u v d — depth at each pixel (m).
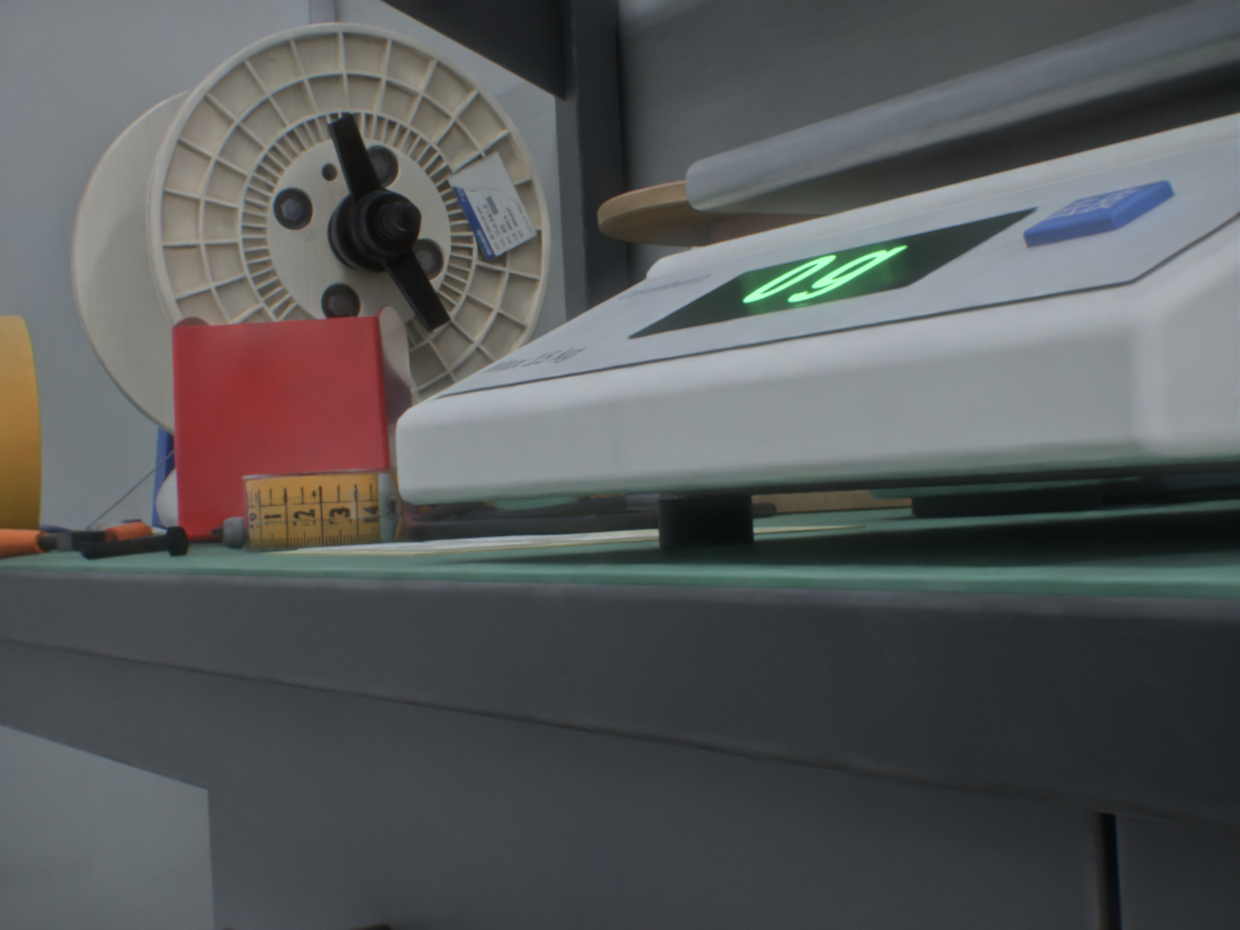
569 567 0.421
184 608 0.608
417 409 0.501
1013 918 0.333
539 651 0.408
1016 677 0.282
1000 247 0.359
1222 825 0.251
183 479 0.980
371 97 1.267
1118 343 0.284
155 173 1.199
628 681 0.377
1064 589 0.276
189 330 0.980
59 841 2.091
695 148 1.620
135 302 1.359
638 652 0.373
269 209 1.228
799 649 0.328
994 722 0.287
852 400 0.339
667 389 0.392
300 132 1.245
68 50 2.124
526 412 0.443
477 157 1.298
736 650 0.344
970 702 0.291
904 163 0.502
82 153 2.127
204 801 2.161
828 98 1.462
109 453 2.129
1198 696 0.253
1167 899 0.302
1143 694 0.261
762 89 1.535
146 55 2.161
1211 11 0.398
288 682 0.535
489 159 1.295
